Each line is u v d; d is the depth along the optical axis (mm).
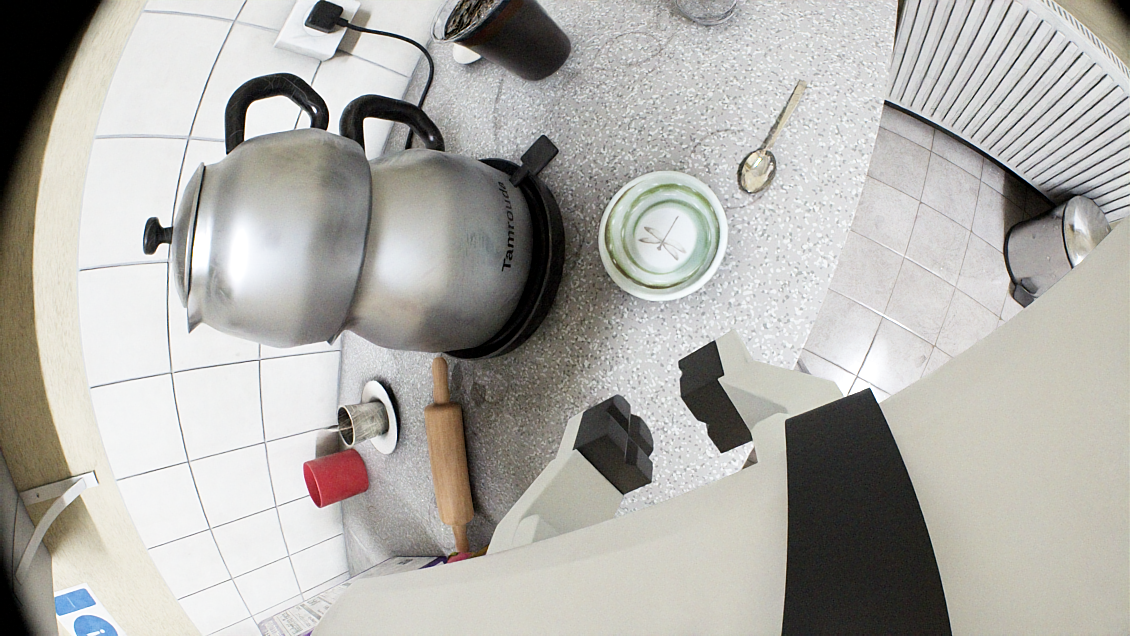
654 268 265
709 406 69
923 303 827
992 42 207
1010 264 629
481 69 325
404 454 462
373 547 583
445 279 224
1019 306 649
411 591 55
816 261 221
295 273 139
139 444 209
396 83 367
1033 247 491
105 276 120
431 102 367
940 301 798
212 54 121
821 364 1002
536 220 287
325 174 136
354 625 58
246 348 358
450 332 263
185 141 158
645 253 267
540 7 213
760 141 223
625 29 247
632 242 270
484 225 235
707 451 275
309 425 506
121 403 176
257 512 439
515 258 267
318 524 580
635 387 295
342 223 151
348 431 436
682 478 287
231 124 104
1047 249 430
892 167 794
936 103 510
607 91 267
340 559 664
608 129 273
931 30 305
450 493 367
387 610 55
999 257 664
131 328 177
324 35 216
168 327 234
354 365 503
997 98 326
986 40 217
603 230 264
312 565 586
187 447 292
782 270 233
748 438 73
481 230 233
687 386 71
